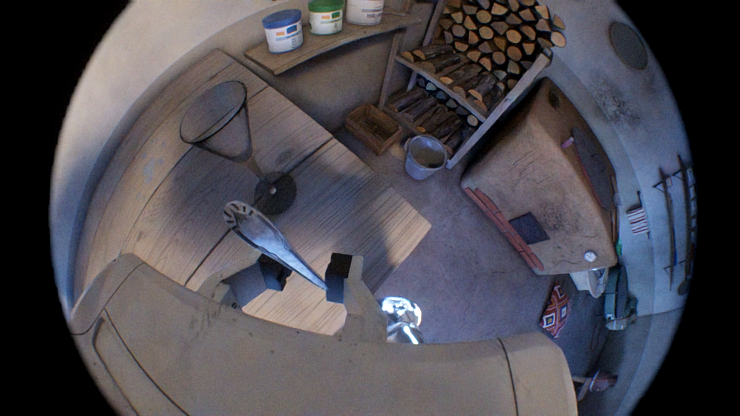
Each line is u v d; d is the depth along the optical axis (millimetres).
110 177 178
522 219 964
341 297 84
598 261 618
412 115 1219
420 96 1299
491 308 1070
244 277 72
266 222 68
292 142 253
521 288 1130
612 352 817
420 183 1222
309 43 425
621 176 717
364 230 235
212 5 179
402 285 1050
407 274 1069
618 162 696
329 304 208
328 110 1026
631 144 497
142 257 172
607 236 529
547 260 992
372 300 68
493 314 1061
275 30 323
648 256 550
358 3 400
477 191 1146
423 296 1047
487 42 742
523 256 1171
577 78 650
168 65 219
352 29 469
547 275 1186
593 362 986
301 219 229
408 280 1061
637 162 499
